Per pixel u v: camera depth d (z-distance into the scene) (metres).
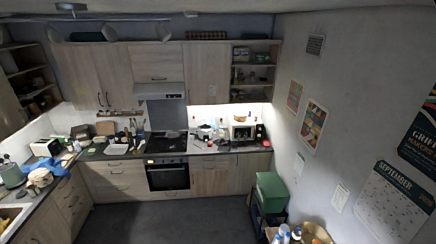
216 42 2.016
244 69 2.496
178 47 2.014
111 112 2.640
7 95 1.757
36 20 0.792
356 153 1.150
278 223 1.982
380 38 0.976
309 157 1.644
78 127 2.579
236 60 2.304
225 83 2.248
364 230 1.117
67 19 0.799
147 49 1.999
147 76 2.136
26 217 1.609
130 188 2.612
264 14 2.218
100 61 2.019
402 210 0.900
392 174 0.941
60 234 2.035
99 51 1.971
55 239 1.964
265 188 2.038
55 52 1.944
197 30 2.245
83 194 2.452
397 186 0.919
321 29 1.424
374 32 1.008
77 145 2.361
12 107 1.801
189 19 2.182
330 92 1.354
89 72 2.065
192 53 2.055
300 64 1.730
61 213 2.065
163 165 2.432
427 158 0.789
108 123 2.691
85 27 2.140
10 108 1.782
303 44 1.669
